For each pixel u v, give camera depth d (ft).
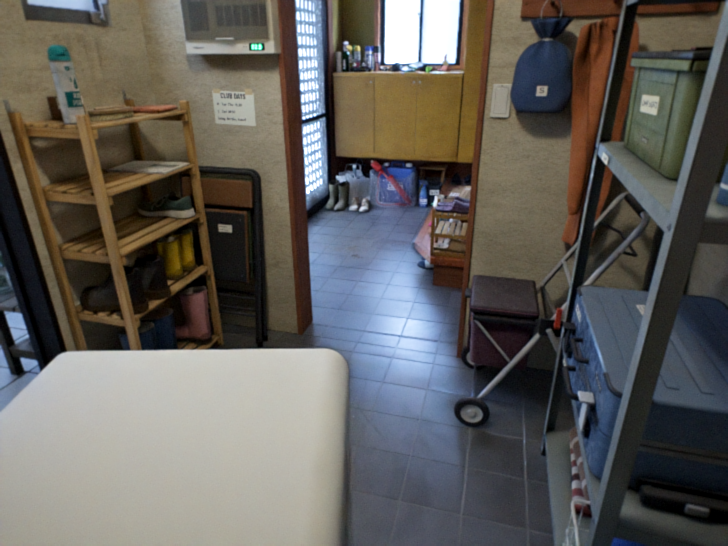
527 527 4.983
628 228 6.326
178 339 7.842
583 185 5.914
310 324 8.737
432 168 15.684
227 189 7.412
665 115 3.166
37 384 2.501
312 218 14.404
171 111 6.434
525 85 5.699
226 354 2.732
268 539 1.689
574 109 5.758
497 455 5.860
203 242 7.381
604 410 3.288
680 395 3.135
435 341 8.188
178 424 2.217
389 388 7.040
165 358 2.701
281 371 2.581
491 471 5.638
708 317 4.035
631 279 6.568
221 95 7.100
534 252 6.774
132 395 2.410
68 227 6.139
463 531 4.936
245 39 6.485
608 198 6.249
